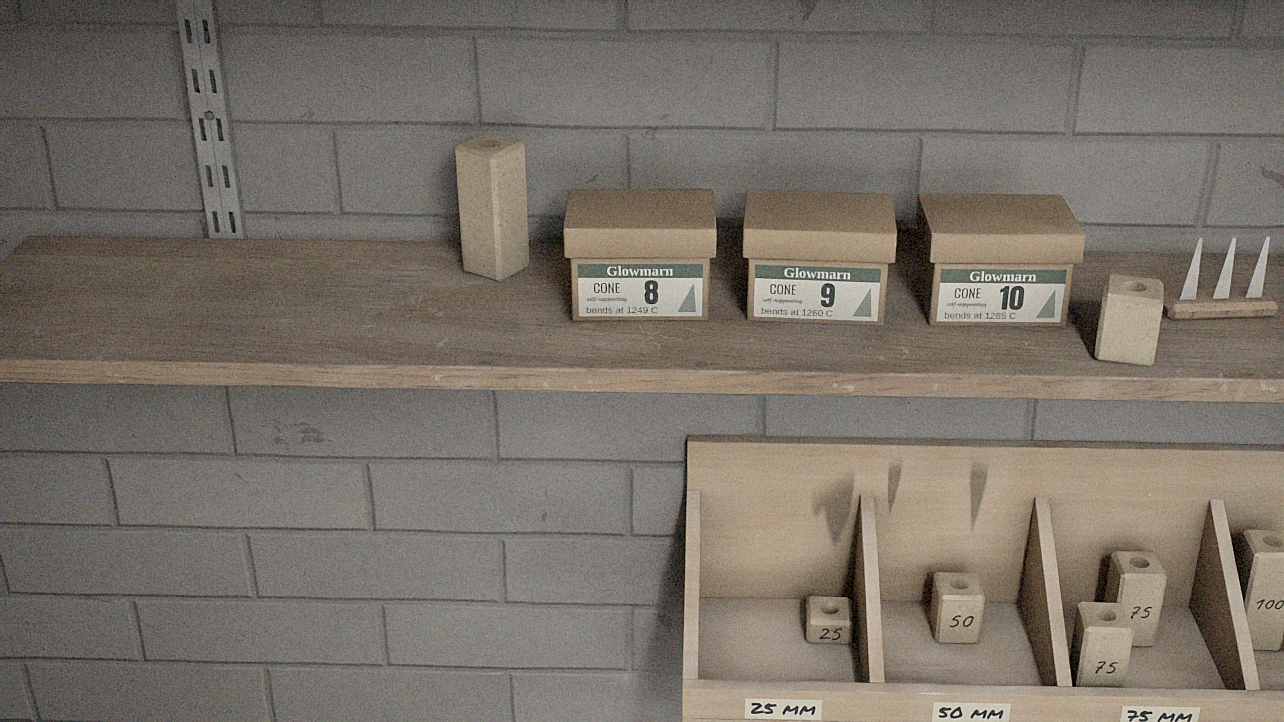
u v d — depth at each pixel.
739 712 1.197
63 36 1.136
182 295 1.098
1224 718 1.189
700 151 1.167
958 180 1.173
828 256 1.036
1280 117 1.145
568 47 1.132
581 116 1.156
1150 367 1.010
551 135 1.163
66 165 1.183
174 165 1.181
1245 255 1.175
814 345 1.035
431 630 1.382
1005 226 1.038
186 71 1.132
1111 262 1.161
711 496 1.293
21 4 1.126
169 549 1.347
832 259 1.037
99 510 1.330
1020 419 1.268
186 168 1.182
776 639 1.290
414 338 1.040
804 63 1.133
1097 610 1.208
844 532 1.307
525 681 1.407
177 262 1.150
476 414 1.277
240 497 1.320
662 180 1.178
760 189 1.180
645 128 1.159
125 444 1.298
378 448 1.295
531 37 1.129
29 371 1.013
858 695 1.187
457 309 1.081
